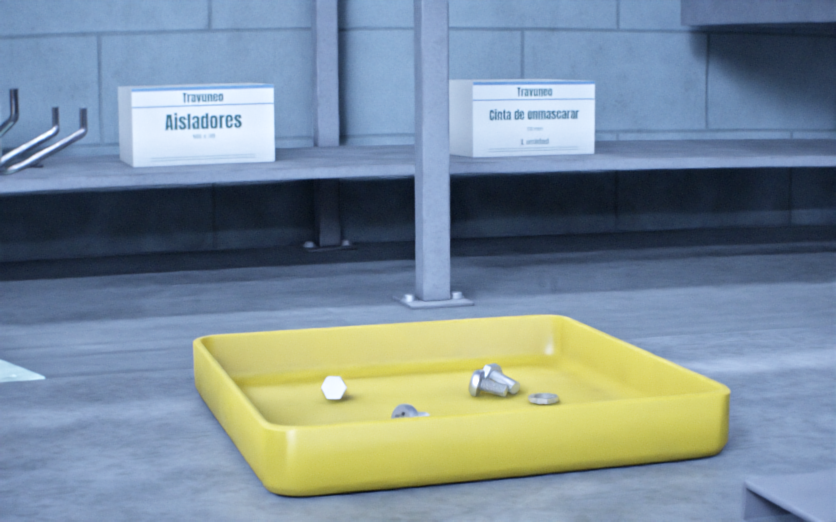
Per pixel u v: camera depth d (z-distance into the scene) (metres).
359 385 0.554
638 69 2.871
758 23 2.492
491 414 0.432
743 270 2.403
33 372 1.616
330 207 2.663
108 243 2.625
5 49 2.502
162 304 2.100
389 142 2.748
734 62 2.932
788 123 2.996
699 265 2.459
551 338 0.592
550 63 2.814
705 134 2.943
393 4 2.699
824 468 0.448
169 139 2.209
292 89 2.673
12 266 2.511
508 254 2.597
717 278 2.316
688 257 2.557
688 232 2.918
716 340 0.653
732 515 0.404
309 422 0.499
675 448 0.453
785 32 2.954
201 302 2.114
